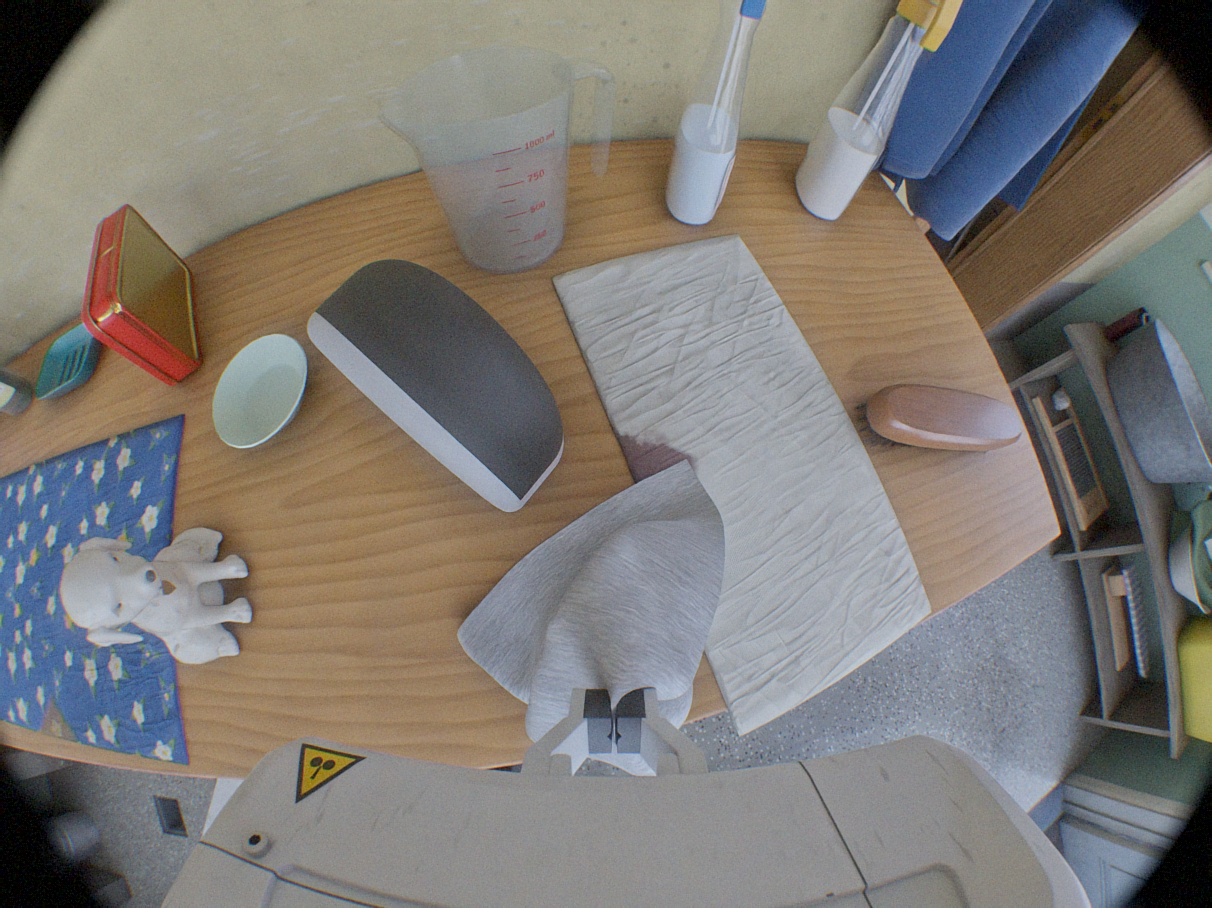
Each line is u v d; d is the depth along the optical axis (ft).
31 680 0.545
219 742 0.645
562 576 0.835
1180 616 2.180
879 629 0.827
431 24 0.762
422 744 0.714
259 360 0.894
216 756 0.632
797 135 1.390
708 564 0.633
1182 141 1.150
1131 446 2.697
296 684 0.719
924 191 1.229
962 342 1.121
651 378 0.971
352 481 0.864
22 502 0.704
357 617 0.780
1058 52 0.548
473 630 0.760
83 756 0.533
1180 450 2.118
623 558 0.546
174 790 2.396
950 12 0.487
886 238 1.230
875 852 0.184
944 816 0.193
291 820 0.195
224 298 0.992
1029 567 3.767
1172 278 2.237
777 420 0.962
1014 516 0.951
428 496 0.869
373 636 0.772
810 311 1.087
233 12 0.500
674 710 0.590
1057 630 3.538
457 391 0.579
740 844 0.212
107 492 0.768
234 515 0.813
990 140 0.900
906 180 1.489
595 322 1.009
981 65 0.704
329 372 0.939
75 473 0.767
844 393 1.016
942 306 1.159
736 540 0.872
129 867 1.885
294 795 0.217
